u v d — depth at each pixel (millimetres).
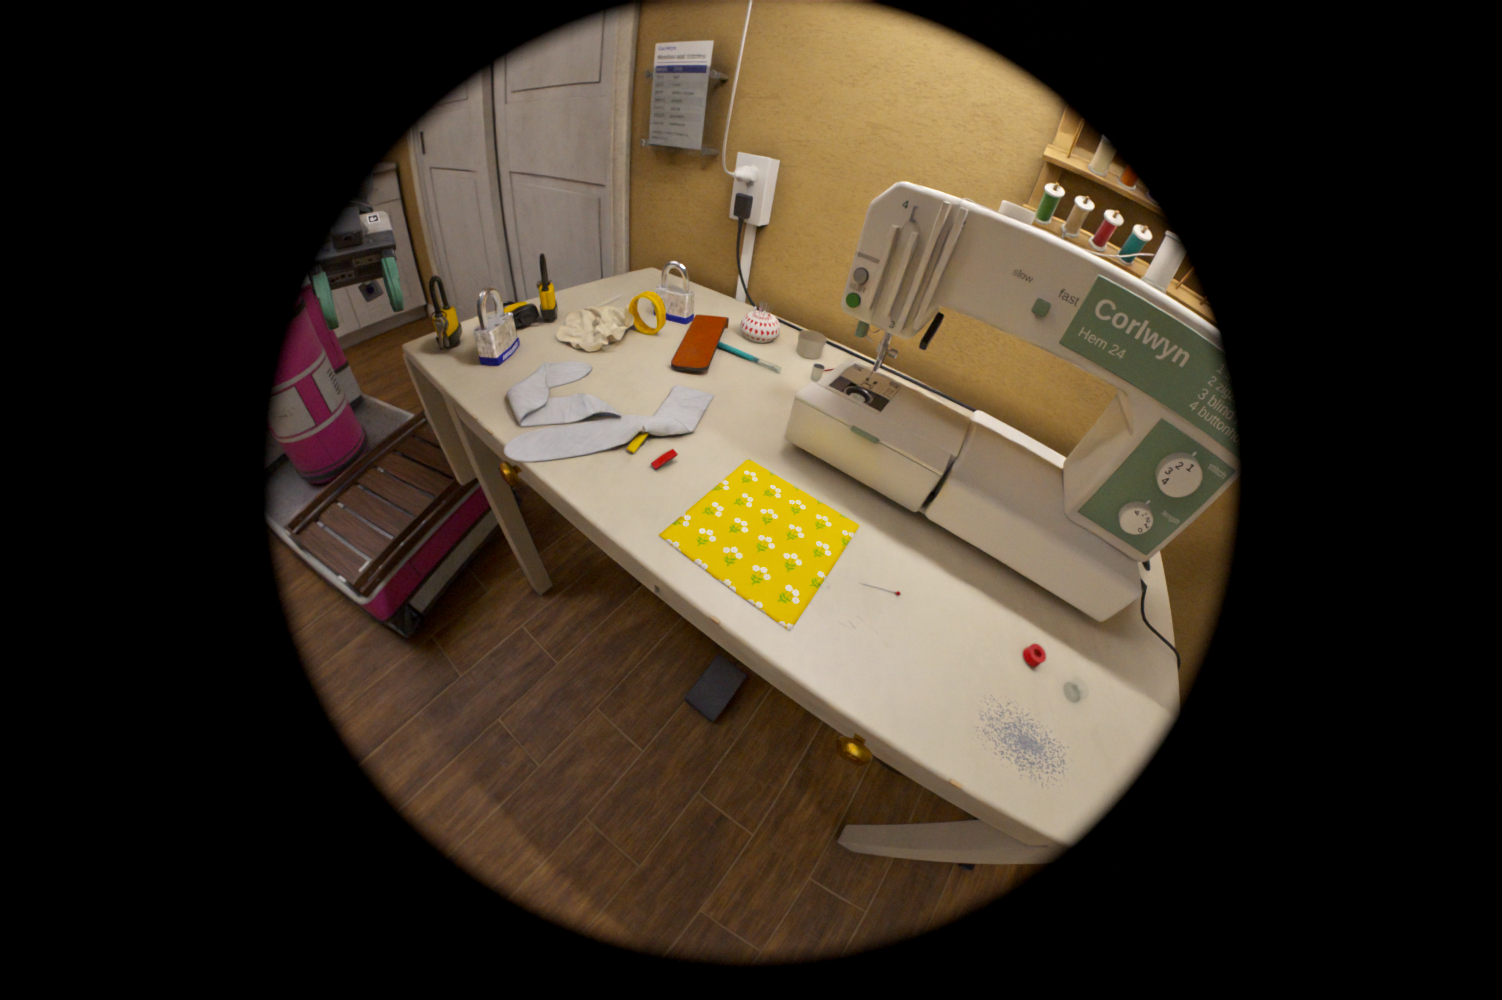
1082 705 275
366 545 726
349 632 799
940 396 618
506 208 1167
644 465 400
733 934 554
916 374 662
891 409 414
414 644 834
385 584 705
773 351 626
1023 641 317
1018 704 274
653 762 780
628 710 850
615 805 702
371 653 784
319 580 863
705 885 618
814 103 504
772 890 625
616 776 744
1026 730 258
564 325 590
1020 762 240
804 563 345
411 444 959
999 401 600
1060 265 239
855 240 598
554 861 597
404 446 949
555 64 745
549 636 936
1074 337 256
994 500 336
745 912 588
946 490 357
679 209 747
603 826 667
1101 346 247
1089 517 315
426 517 790
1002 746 248
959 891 630
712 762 800
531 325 577
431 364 469
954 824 421
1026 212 254
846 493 418
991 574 368
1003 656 304
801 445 433
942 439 390
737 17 467
